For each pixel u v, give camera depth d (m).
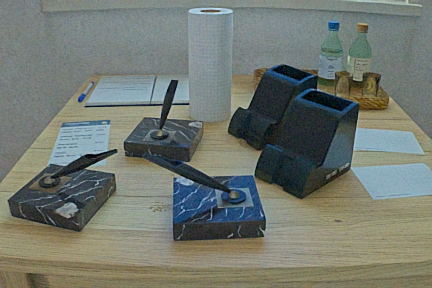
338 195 0.685
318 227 0.609
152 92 1.112
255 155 0.809
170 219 0.628
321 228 0.607
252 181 0.668
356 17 1.210
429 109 1.320
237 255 0.557
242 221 0.577
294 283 0.616
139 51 1.259
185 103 1.041
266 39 1.242
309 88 0.841
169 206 0.658
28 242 0.568
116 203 0.662
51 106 1.329
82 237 0.584
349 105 0.701
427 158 0.797
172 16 1.217
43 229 0.596
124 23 1.225
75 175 0.679
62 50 1.257
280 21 1.220
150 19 1.221
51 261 0.538
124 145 0.793
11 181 0.713
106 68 1.279
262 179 0.726
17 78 1.291
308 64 1.269
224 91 0.929
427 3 1.186
